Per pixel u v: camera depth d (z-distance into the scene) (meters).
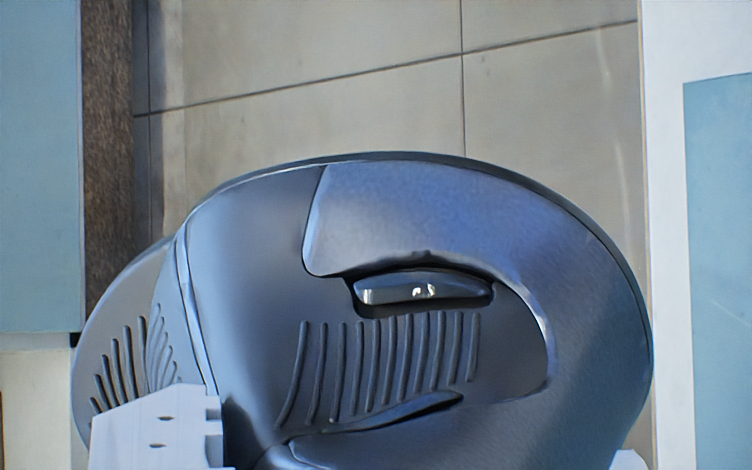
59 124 1.754
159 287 0.313
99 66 1.867
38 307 1.728
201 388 0.281
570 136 1.489
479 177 0.284
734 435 0.398
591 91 1.475
